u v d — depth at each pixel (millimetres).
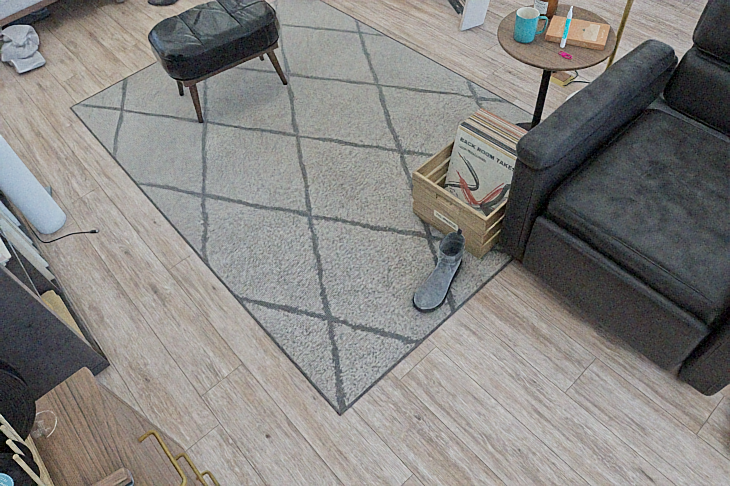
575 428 1613
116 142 2589
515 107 2503
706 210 1488
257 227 2188
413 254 2044
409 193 2232
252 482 1596
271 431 1685
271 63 2876
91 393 1036
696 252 1411
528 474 1546
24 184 2061
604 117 1575
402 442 1633
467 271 1979
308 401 1735
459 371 1755
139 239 2210
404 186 2258
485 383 1723
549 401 1670
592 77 2603
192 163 2451
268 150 2461
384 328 1866
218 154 2473
